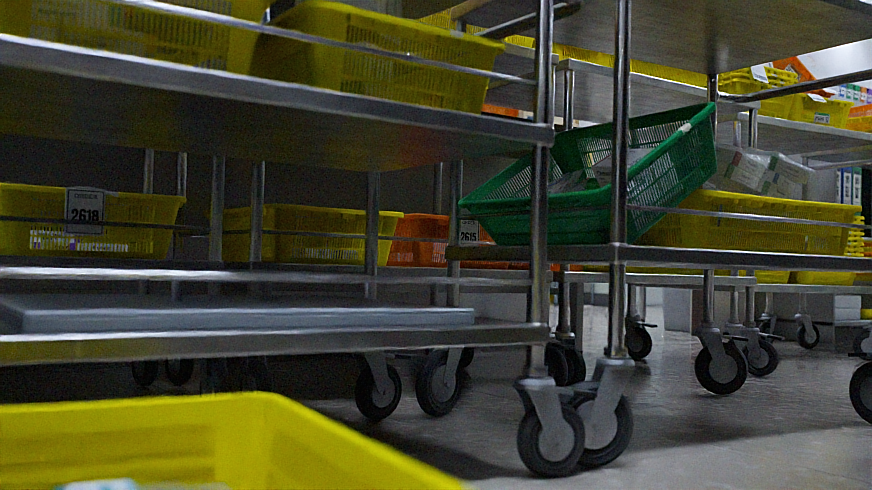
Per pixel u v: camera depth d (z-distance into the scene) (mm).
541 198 1064
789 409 1687
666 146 1227
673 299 3922
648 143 1432
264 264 1437
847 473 1147
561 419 1062
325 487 525
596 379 1156
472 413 1525
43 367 1985
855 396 1556
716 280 2156
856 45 4285
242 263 1453
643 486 1041
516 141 1047
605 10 1450
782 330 3627
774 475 1121
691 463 1176
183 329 828
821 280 2689
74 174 2102
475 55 1060
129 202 1360
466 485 1020
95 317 780
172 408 625
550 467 1061
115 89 799
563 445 1066
